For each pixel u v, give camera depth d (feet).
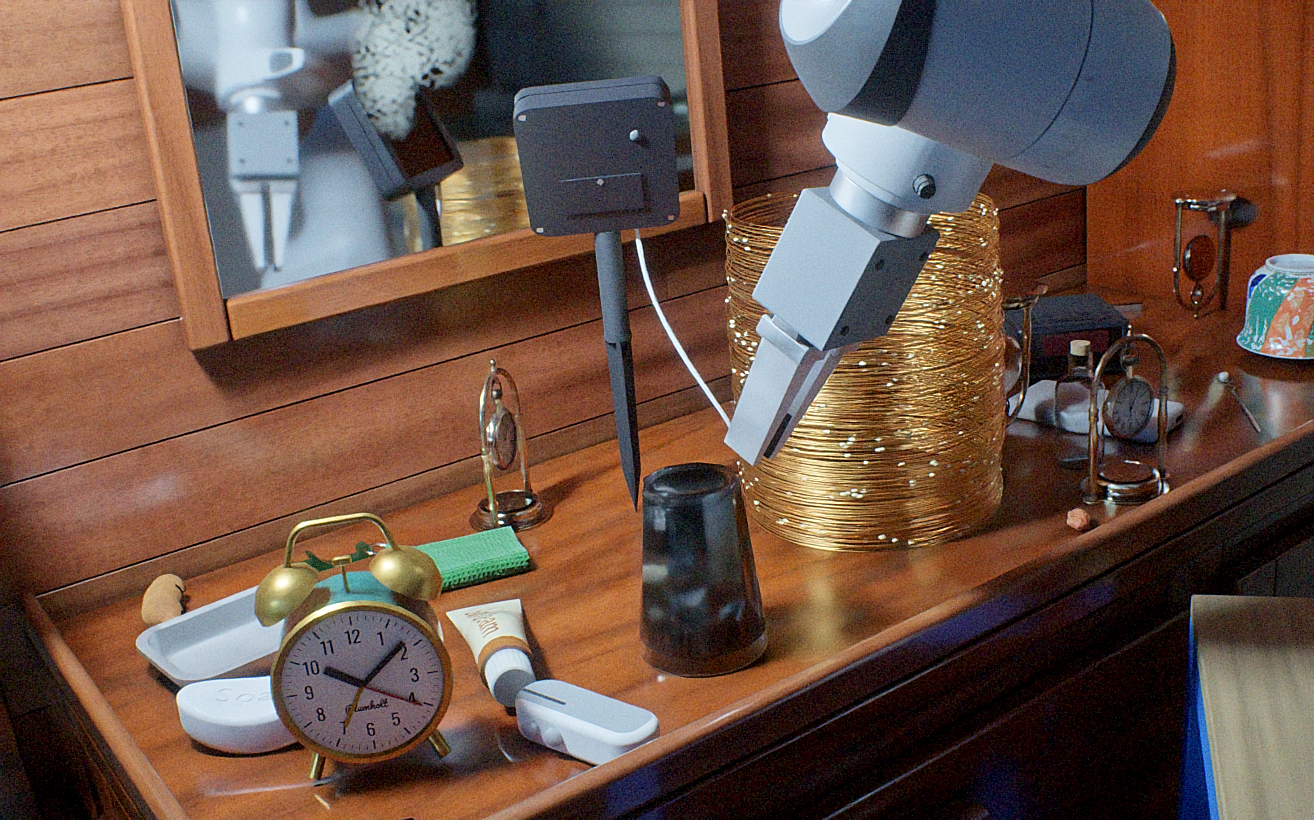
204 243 3.327
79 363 3.283
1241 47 4.577
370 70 3.504
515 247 3.829
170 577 3.377
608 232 3.412
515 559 3.384
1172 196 4.687
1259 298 4.289
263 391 3.573
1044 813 3.190
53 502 3.318
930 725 2.973
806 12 1.913
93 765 2.918
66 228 3.195
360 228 3.589
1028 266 5.190
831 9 1.874
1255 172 4.666
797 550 3.385
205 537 3.567
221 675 2.896
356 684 2.523
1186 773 3.157
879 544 3.373
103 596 3.441
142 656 3.159
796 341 2.547
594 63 3.880
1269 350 4.278
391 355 3.762
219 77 3.289
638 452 3.629
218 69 3.283
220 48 3.274
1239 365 4.335
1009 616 2.925
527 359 4.015
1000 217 5.041
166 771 2.689
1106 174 2.060
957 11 1.843
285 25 3.353
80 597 3.407
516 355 3.991
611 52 3.904
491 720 2.776
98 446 3.353
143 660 3.140
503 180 3.799
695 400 4.405
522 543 3.572
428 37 3.577
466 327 3.876
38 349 3.218
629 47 3.934
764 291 2.553
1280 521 3.667
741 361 3.640
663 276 4.227
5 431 3.214
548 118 3.182
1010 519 3.433
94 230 3.234
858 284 2.433
